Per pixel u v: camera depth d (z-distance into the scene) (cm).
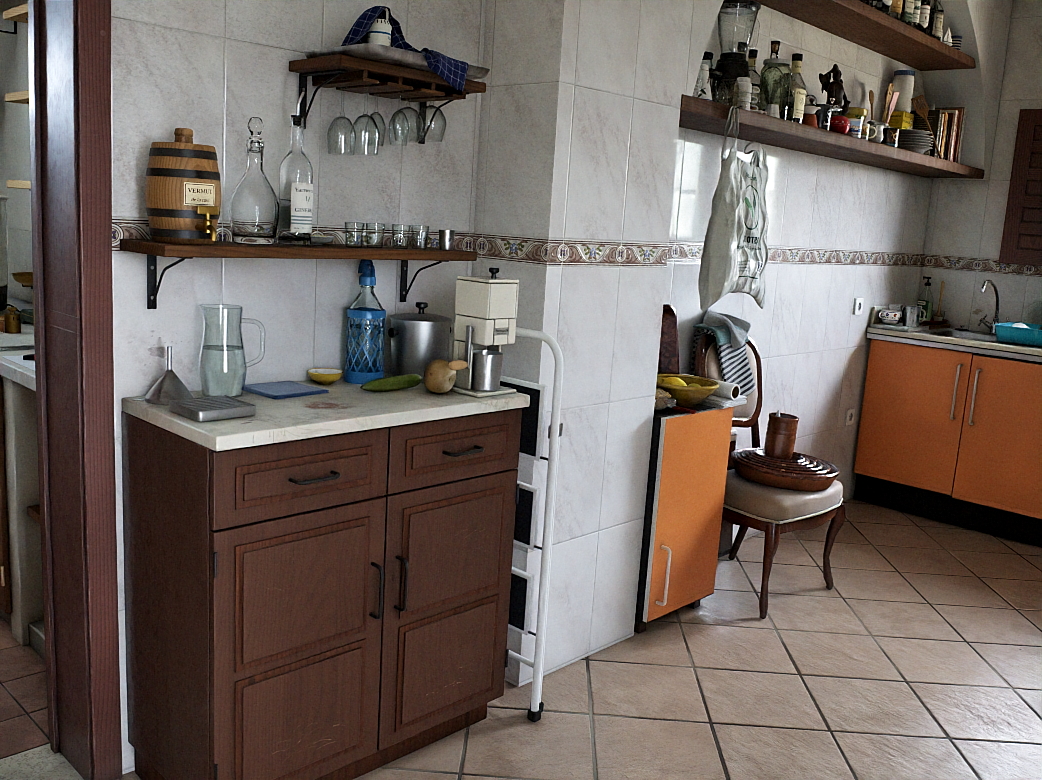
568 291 258.5
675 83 277.3
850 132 368.9
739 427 365.9
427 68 217.1
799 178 397.3
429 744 239.5
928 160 420.3
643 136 270.7
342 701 208.0
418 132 248.7
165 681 199.4
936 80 466.2
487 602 237.9
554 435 239.5
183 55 199.9
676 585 316.7
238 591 184.4
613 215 266.9
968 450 442.8
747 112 307.2
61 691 219.5
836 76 379.8
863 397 476.8
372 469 204.2
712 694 274.6
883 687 284.8
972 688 287.2
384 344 239.8
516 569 254.4
